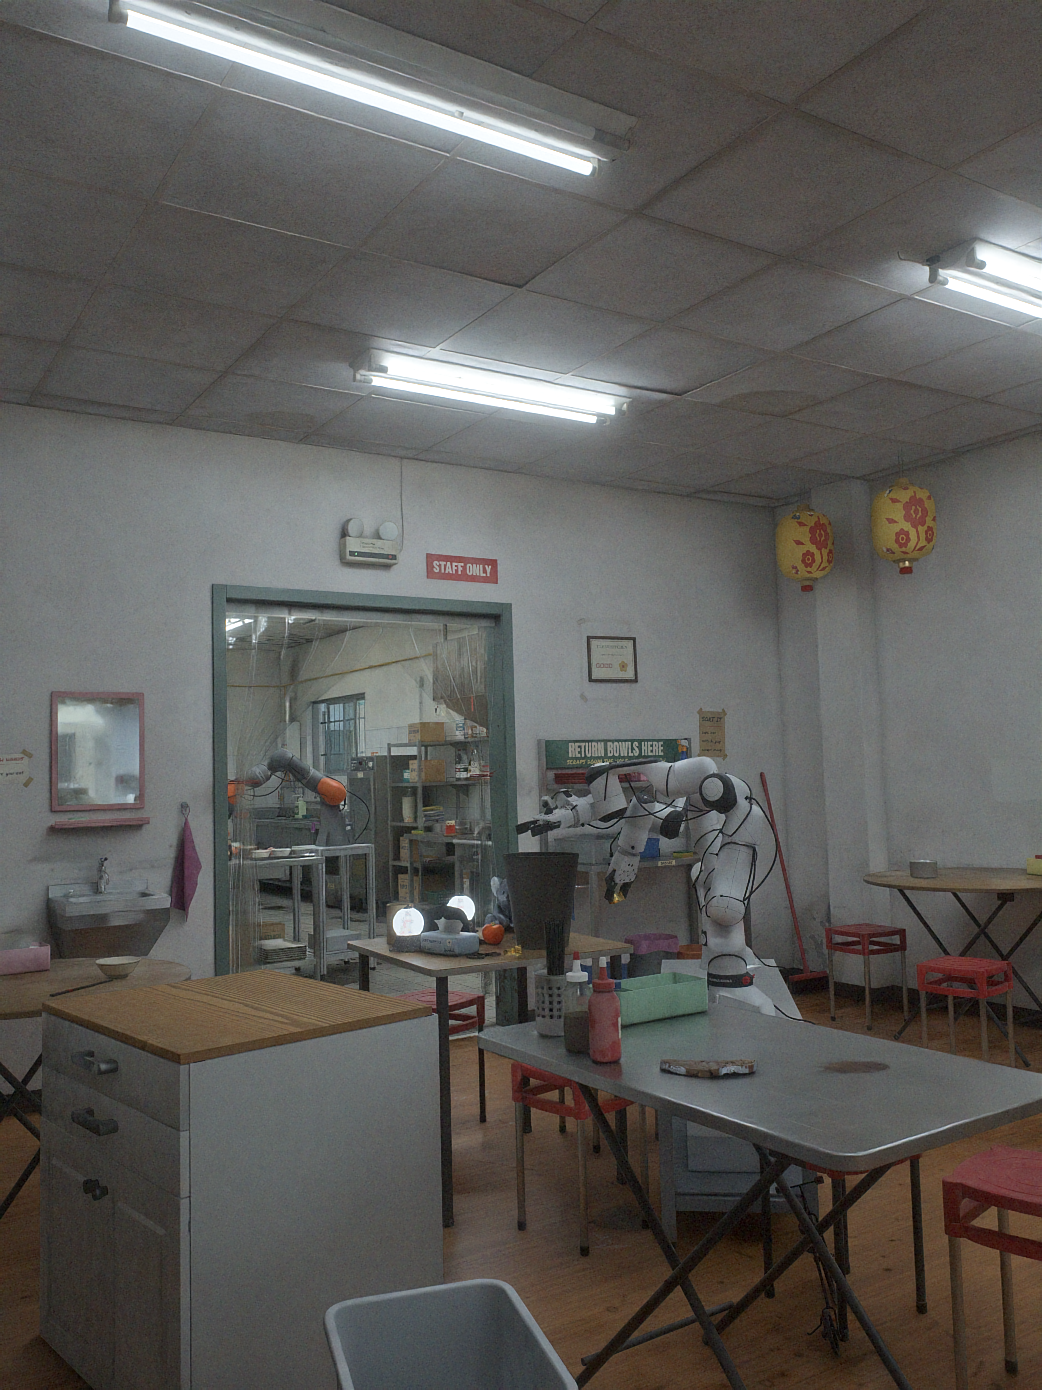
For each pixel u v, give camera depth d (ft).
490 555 19.600
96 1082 8.253
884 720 20.906
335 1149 7.959
